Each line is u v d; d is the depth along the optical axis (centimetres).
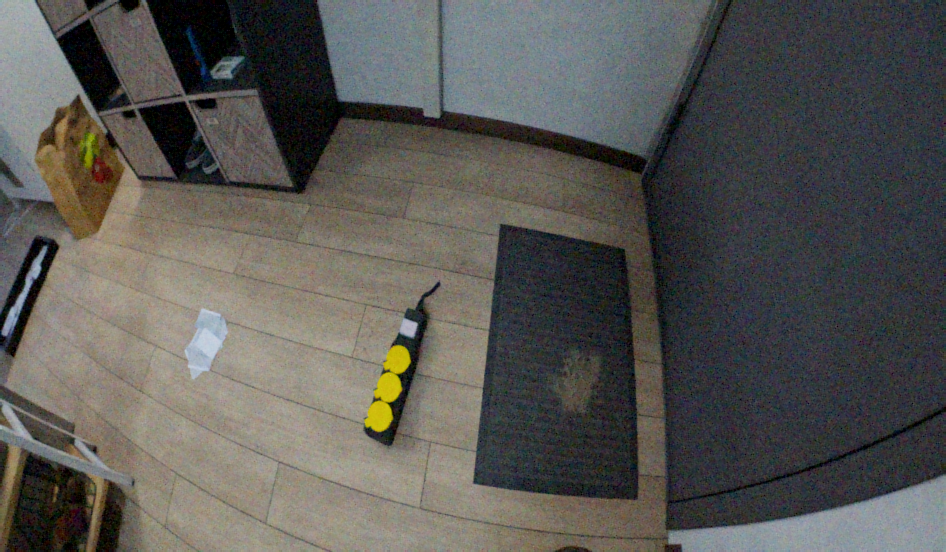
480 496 69.9
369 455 71.5
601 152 111.6
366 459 71.1
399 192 102.4
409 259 92.8
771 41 45.8
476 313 87.6
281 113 80.6
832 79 32.0
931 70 14.7
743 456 48.9
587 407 78.7
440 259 93.4
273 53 70.7
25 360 62.7
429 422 75.7
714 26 65.3
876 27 21.6
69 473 45.6
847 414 28.8
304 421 73.0
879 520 20.3
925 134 17.2
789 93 42.5
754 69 52.1
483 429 75.5
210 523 60.0
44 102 61.6
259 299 84.5
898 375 21.5
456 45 92.6
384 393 71.9
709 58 69.5
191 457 65.3
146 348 74.6
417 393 78.2
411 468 71.3
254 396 73.9
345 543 63.3
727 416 55.7
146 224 92.7
